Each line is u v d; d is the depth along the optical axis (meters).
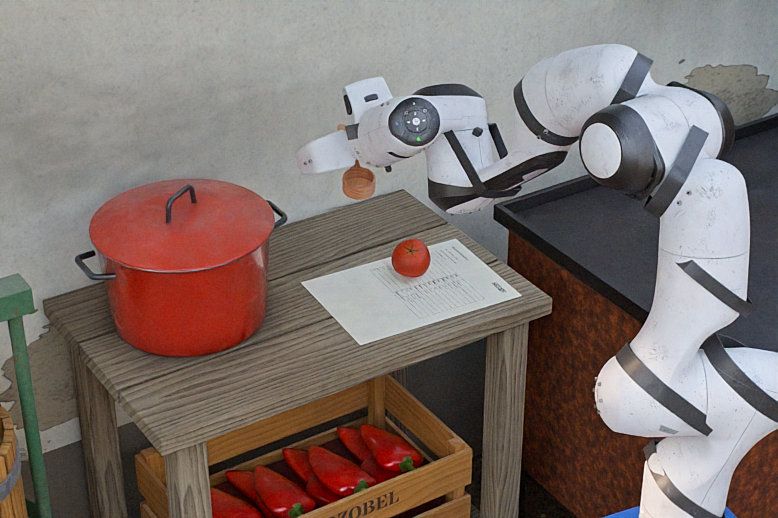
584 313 2.665
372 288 2.583
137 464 2.716
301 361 2.407
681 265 1.913
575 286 2.664
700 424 1.968
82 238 2.580
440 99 2.223
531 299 2.555
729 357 1.957
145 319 2.380
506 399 2.640
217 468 2.975
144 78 2.508
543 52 2.950
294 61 2.651
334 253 2.681
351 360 2.409
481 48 2.862
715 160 1.918
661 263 1.946
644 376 1.953
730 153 2.990
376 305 2.540
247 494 2.761
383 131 2.196
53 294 2.598
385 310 2.527
